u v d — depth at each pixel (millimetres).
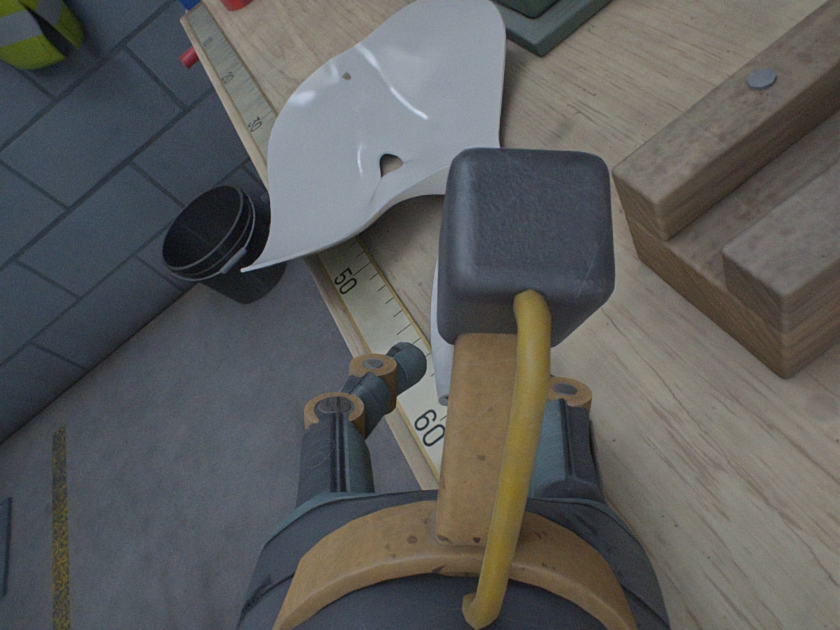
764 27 259
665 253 198
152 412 1788
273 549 112
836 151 181
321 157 343
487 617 70
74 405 2004
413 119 338
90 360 2038
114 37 1482
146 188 1754
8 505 1874
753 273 152
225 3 576
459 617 83
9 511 1863
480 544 87
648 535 180
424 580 89
